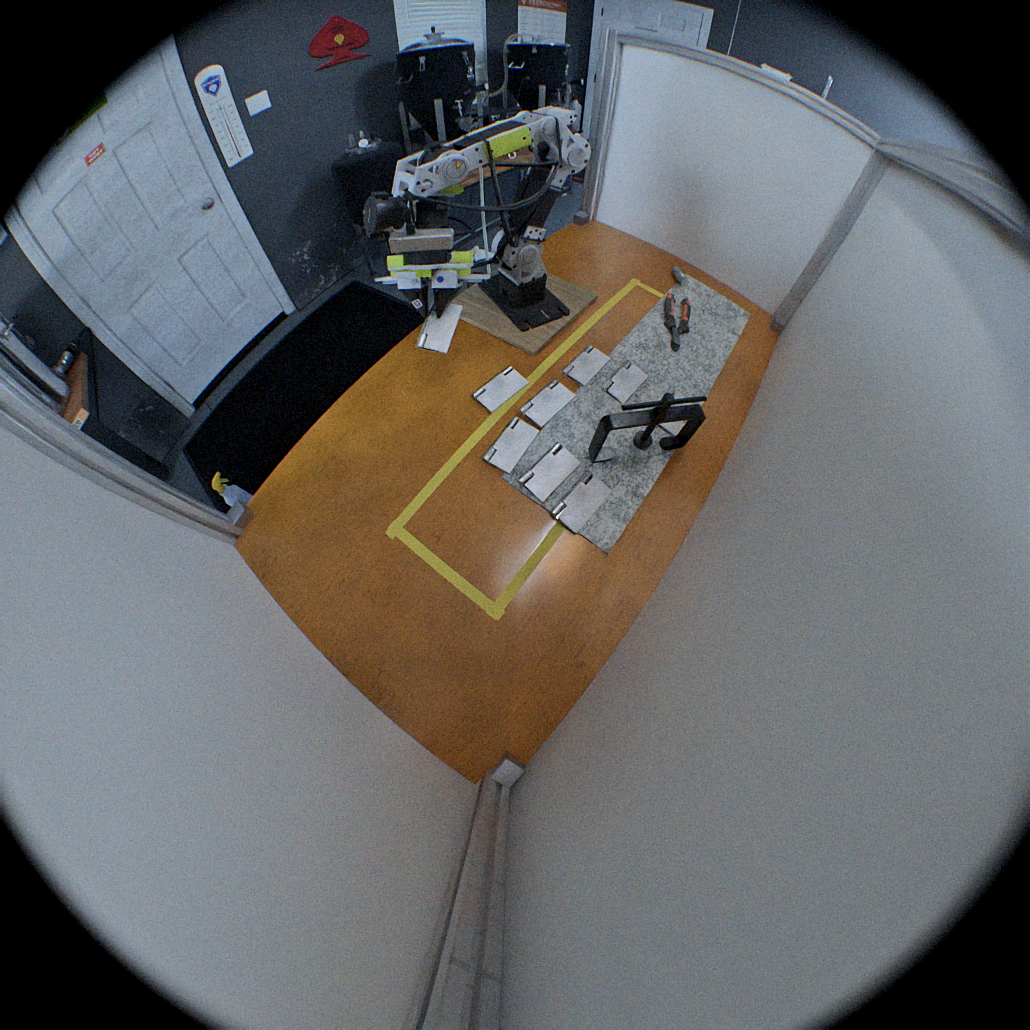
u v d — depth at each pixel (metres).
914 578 0.101
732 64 0.219
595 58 1.242
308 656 0.486
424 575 0.578
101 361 0.817
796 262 0.610
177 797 0.115
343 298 1.742
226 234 1.037
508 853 0.274
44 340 0.422
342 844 0.197
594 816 0.223
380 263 1.853
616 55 0.337
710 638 0.285
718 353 0.728
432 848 0.266
